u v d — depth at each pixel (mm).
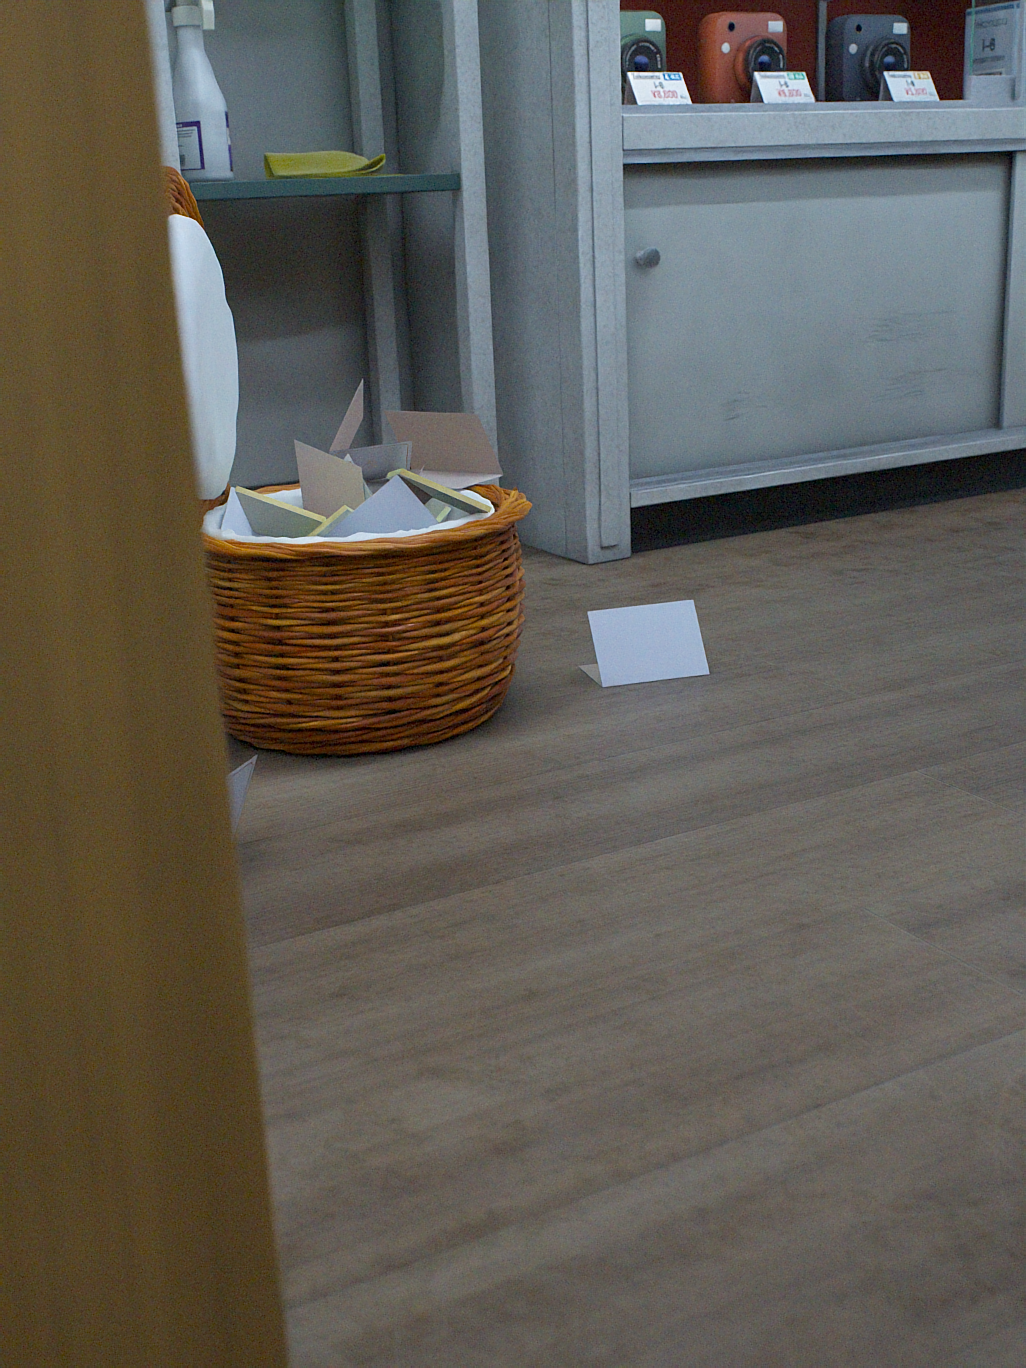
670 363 1828
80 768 369
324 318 2064
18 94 327
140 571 365
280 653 1179
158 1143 403
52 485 350
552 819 1077
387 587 1160
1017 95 1969
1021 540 1841
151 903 386
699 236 1806
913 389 2018
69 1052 385
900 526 1944
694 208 1793
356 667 1176
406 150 2029
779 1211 655
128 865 381
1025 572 1692
